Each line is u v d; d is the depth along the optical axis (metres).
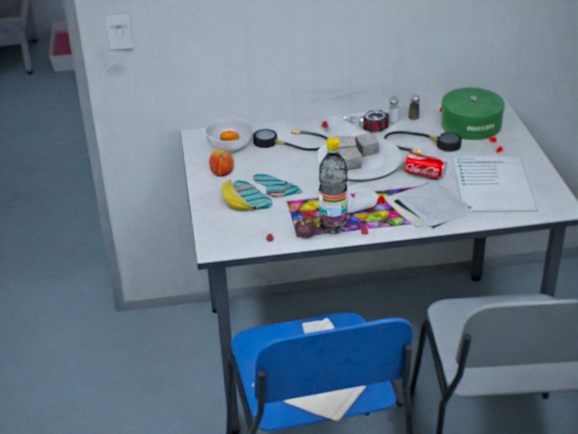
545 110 3.364
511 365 2.482
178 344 3.442
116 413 3.180
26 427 3.140
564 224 2.729
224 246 2.674
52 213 4.129
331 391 2.428
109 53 3.004
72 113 4.834
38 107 4.897
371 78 3.191
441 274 3.713
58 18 5.517
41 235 4.002
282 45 3.075
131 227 3.392
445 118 3.107
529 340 2.414
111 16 2.926
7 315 3.597
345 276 3.659
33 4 5.447
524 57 3.229
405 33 3.114
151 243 3.444
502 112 3.074
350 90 3.205
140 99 3.111
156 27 2.978
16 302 3.657
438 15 3.094
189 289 3.589
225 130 3.084
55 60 5.161
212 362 3.363
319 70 3.146
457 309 2.867
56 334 3.504
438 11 3.086
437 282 3.675
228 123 3.127
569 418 3.095
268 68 3.115
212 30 3.011
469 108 3.074
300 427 3.107
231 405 2.949
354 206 2.770
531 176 2.907
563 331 2.396
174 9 2.953
